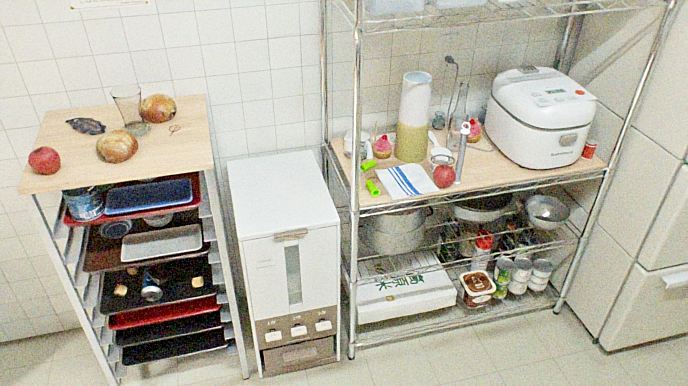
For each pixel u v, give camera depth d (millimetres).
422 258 2161
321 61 1647
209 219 1558
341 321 2118
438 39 1737
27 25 1408
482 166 1699
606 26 1688
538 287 2099
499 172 1672
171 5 1468
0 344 2032
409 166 1686
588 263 1957
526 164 1664
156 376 1920
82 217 1391
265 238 1509
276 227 1511
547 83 1664
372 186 1575
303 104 1755
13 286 1899
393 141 1818
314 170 1738
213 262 1540
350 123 1846
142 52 1524
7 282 1882
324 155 1859
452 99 1893
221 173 1835
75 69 1506
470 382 1898
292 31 1598
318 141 1857
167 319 1678
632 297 1762
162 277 1657
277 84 1689
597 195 1780
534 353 1996
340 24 1623
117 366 1769
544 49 1865
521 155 1655
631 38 1596
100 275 1621
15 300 1938
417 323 2109
